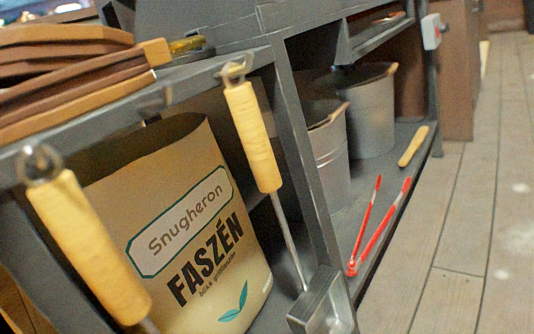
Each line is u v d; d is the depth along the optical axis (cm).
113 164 51.7
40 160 13.1
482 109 146.2
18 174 13.9
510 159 102.8
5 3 374.8
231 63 25.6
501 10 284.3
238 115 26.3
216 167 47.6
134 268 34.8
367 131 94.9
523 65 189.0
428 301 64.3
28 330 23.1
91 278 16.3
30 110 18.2
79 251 15.5
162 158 39.2
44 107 18.5
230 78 29.0
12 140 18.1
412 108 130.8
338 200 76.5
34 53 17.9
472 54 119.7
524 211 79.0
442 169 109.9
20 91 17.7
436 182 103.9
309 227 45.7
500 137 118.0
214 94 83.8
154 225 37.4
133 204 35.1
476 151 114.1
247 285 52.2
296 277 61.3
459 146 121.0
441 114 124.4
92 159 48.2
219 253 46.9
